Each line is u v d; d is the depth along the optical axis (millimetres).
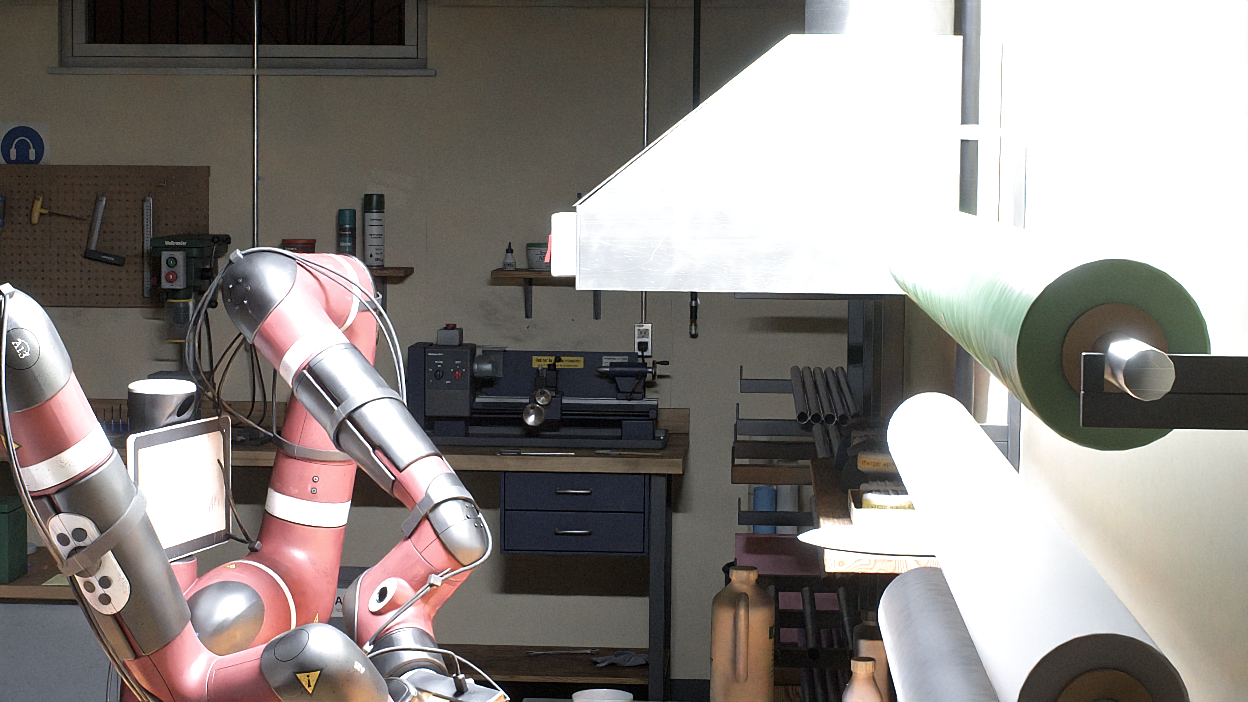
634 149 7541
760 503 7254
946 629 2165
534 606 7677
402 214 7602
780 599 6623
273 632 2877
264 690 2191
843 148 2796
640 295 7577
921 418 2296
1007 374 1285
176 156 7631
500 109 7556
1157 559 1655
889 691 3558
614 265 2823
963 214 2150
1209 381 1142
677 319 7576
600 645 7674
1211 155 1478
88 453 2149
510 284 7599
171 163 7633
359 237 7616
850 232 2803
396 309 7627
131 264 7642
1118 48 1872
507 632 7689
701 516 7621
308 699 2176
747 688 3672
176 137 7626
